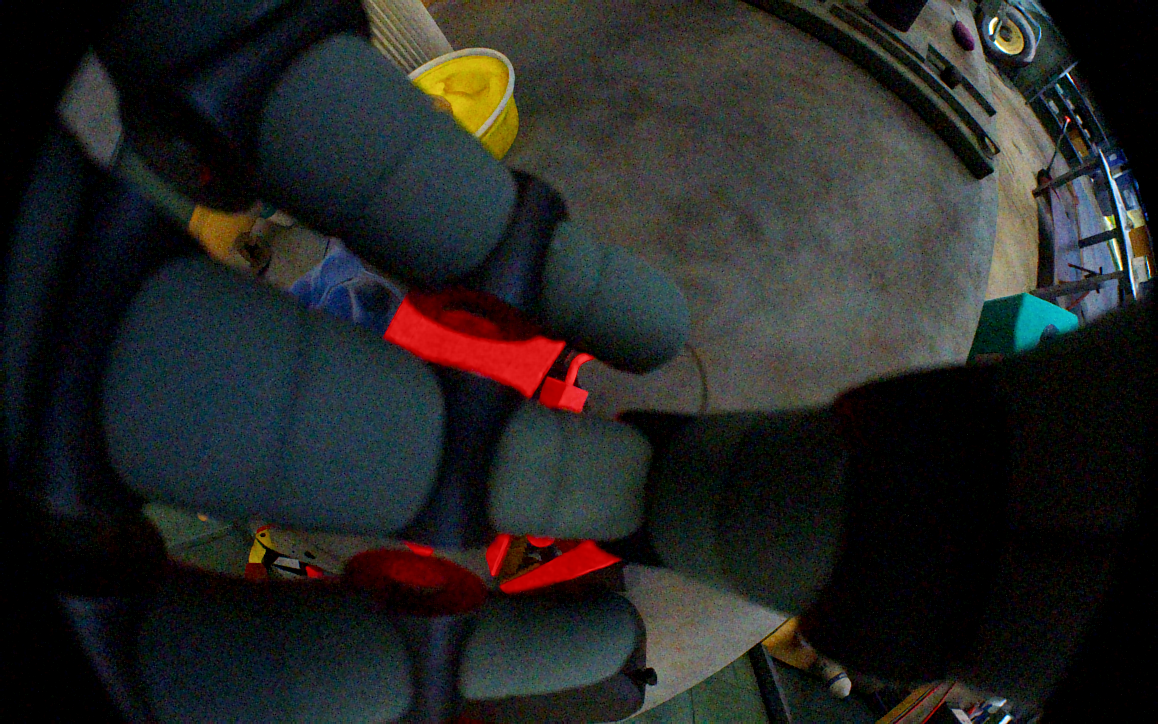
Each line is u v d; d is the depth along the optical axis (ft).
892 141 0.465
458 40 0.687
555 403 0.424
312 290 0.583
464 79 0.549
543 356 0.496
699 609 0.553
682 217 0.573
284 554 0.639
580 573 0.328
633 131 0.590
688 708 1.425
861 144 0.488
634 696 0.343
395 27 0.427
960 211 0.422
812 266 0.526
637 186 0.588
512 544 0.408
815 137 0.514
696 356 0.567
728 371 0.557
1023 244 2.015
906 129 0.449
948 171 0.422
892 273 0.486
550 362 0.495
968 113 0.280
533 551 0.518
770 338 0.543
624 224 0.593
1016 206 1.981
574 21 0.618
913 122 0.439
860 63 0.452
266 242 0.818
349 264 0.672
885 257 0.489
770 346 0.543
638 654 0.429
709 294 0.564
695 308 0.569
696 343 0.568
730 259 0.557
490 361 0.504
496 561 0.405
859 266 0.504
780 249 0.539
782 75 0.520
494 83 0.517
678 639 0.558
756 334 0.548
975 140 0.310
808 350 0.529
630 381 0.588
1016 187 1.900
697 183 0.567
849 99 0.485
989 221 0.388
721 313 0.560
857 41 0.391
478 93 0.527
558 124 0.619
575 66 0.615
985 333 0.486
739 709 1.517
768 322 0.544
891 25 0.292
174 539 0.502
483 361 0.505
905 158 0.459
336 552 0.732
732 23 0.537
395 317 0.530
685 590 0.560
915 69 0.333
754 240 0.548
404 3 0.387
